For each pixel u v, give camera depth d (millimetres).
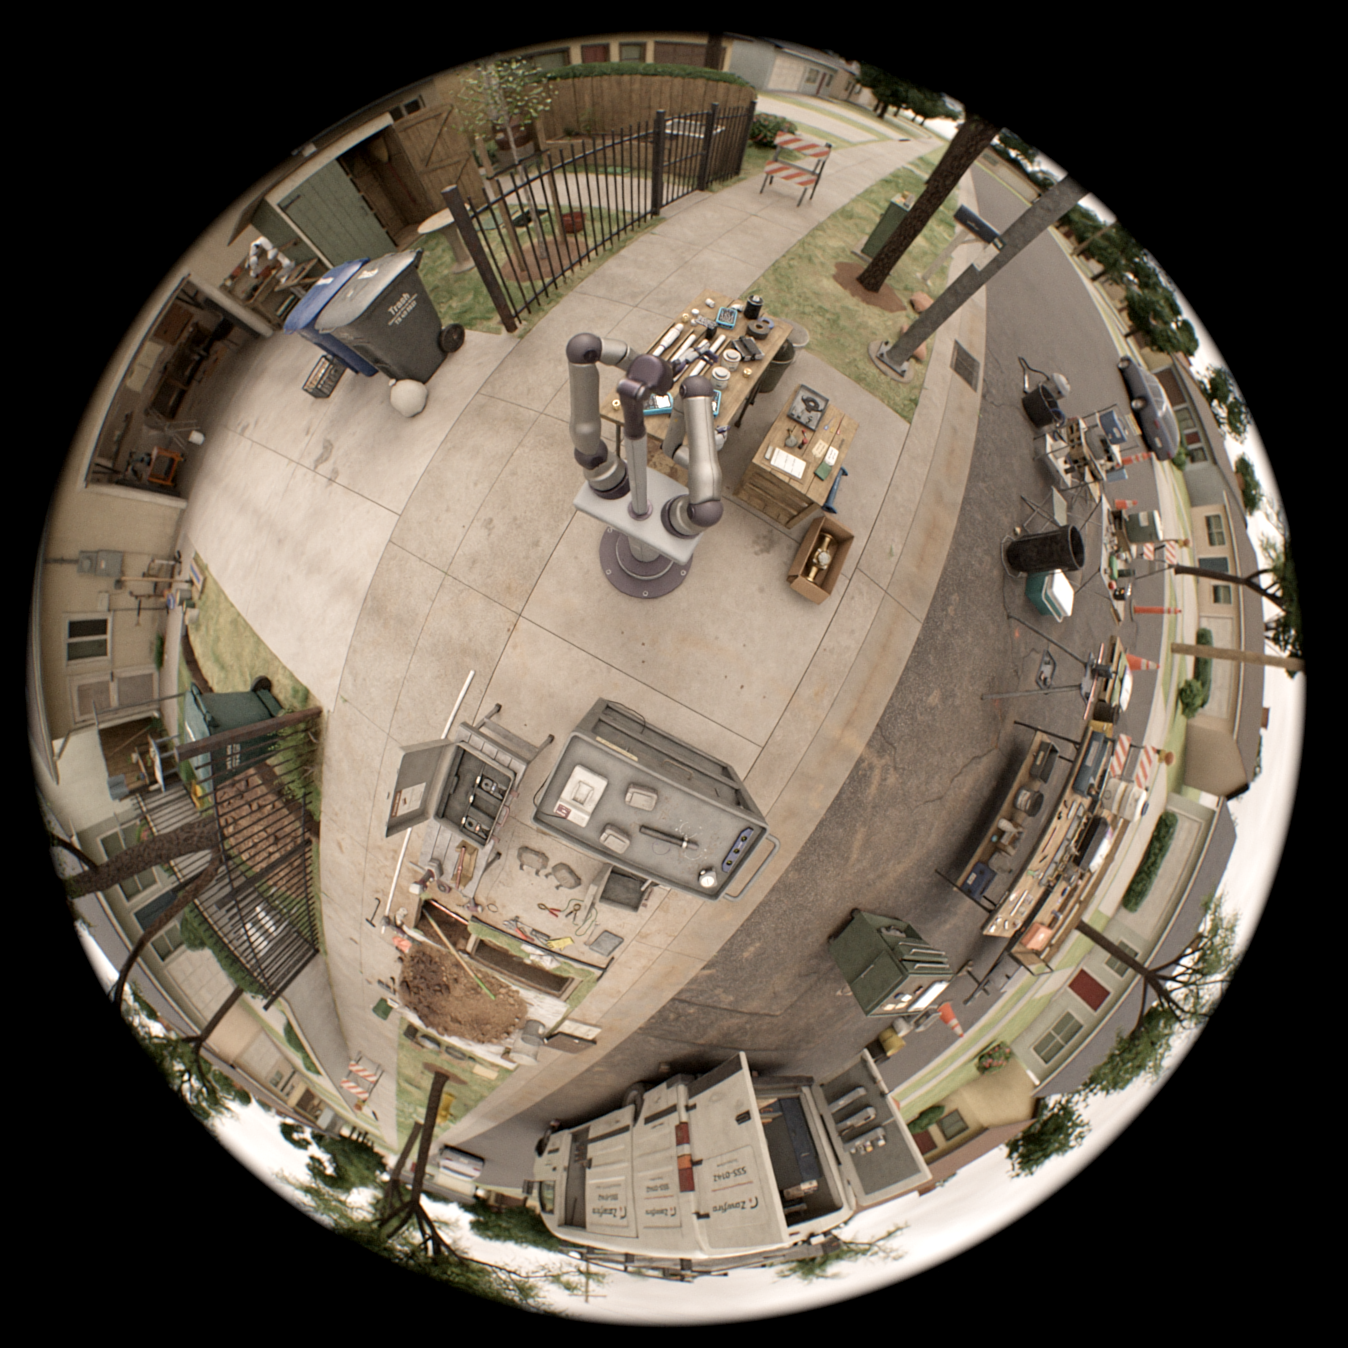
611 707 1938
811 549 2036
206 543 1648
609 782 1318
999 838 2139
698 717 2124
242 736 1173
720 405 1206
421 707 2038
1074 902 1955
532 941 2282
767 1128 1857
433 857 1643
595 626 2037
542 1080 2659
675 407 876
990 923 1564
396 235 1227
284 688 1964
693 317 1137
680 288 1745
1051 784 2451
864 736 2211
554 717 2086
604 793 1322
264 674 1933
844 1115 1579
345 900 2199
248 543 1749
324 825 2102
